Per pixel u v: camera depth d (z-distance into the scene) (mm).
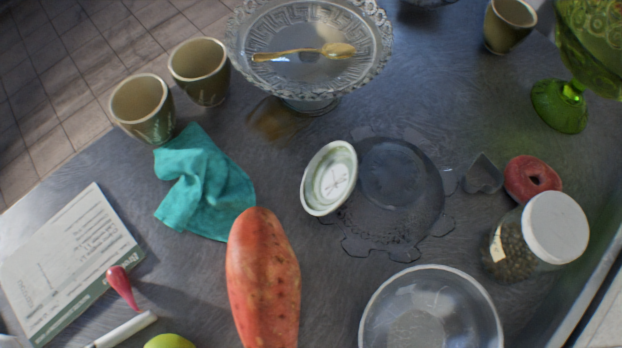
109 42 1877
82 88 1737
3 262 460
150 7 1994
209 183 505
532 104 588
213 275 467
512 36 567
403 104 584
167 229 494
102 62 1812
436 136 558
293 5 537
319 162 495
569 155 544
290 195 516
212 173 515
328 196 466
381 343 424
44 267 460
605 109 588
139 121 466
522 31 554
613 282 365
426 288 441
